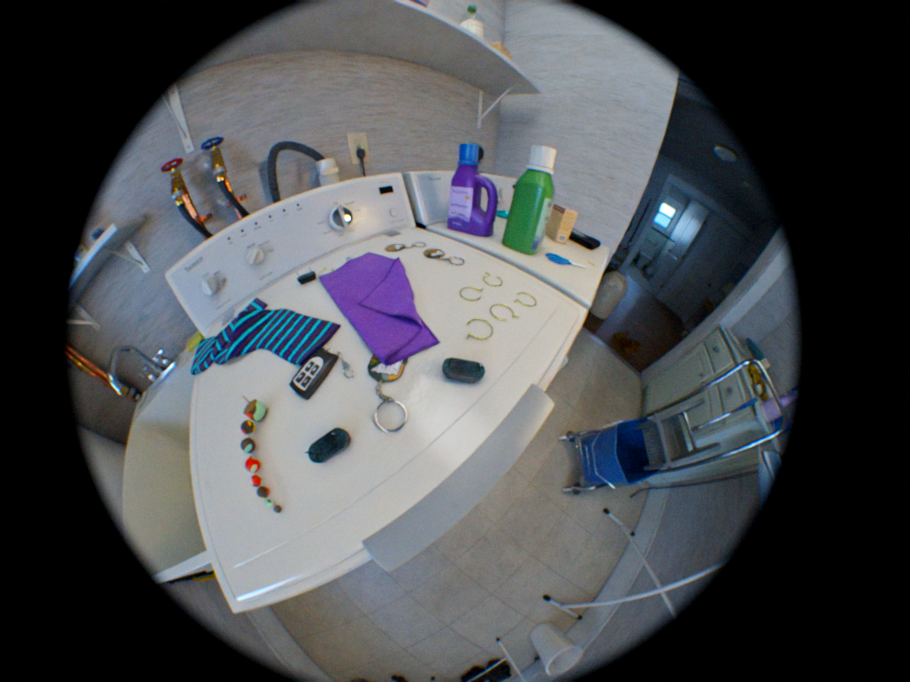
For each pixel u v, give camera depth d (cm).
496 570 45.6
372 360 18.4
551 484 72.2
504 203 69.3
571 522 55.6
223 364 17.7
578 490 61.3
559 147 45.8
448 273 29.3
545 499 67.5
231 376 16.6
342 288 26.5
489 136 59.0
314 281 29.7
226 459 10.1
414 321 21.8
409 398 16.2
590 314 159.8
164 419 18.8
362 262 32.6
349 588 36.6
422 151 51.0
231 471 9.5
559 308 24.4
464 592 38.5
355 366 18.3
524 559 47.4
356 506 10.2
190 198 13.2
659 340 135.6
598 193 47.9
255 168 23.0
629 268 275.5
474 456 12.9
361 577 42.3
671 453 33.0
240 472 9.7
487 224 42.1
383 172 49.7
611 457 48.4
